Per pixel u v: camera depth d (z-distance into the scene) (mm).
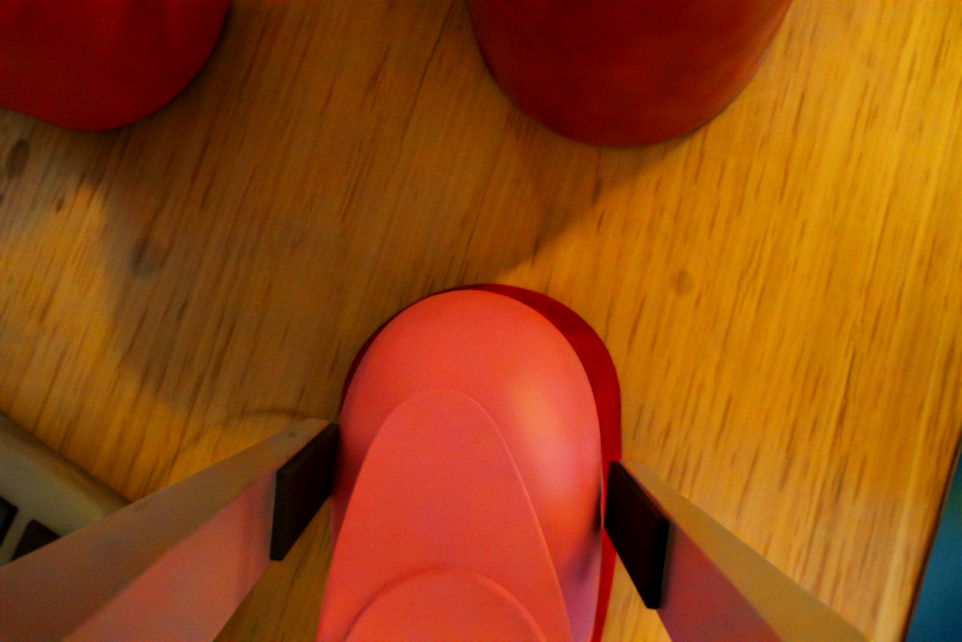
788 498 141
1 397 170
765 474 143
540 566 93
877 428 141
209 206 171
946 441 139
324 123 171
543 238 158
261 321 164
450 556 95
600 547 120
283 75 175
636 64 124
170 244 171
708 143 156
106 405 165
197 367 164
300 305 163
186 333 166
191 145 175
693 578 80
